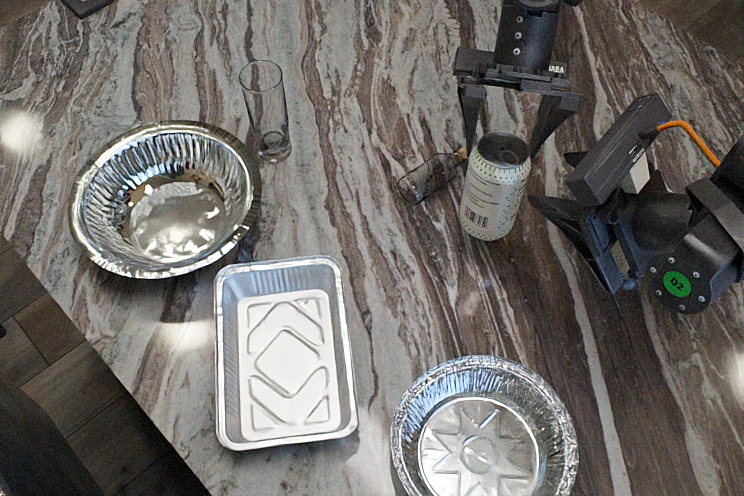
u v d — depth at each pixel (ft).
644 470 2.514
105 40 3.607
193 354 2.746
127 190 3.085
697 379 2.682
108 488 5.287
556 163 3.197
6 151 3.252
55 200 3.114
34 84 3.459
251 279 2.805
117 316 2.830
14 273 6.212
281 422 2.607
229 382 2.598
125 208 3.068
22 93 3.430
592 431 2.585
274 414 2.620
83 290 2.889
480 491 2.480
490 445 2.560
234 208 3.044
